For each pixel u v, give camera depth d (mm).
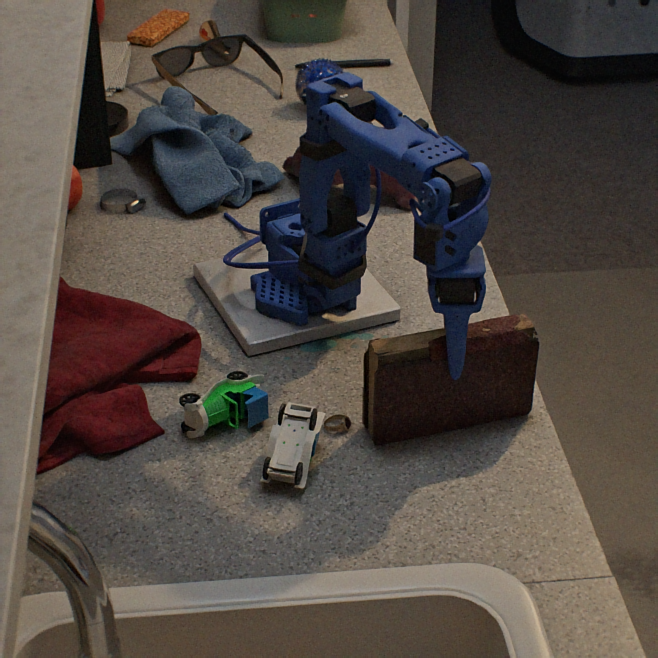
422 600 1021
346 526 1089
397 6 2743
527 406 1207
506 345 1157
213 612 1005
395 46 1945
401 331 1326
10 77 771
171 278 1408
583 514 1101
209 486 1130
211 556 1059
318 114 1153
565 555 1061
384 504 1111
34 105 738
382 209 1535
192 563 1052
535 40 4060
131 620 1001
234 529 1085
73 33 828
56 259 613
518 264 3183
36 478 1138
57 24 840
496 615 1001
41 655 995
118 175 1604
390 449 1172
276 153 1654
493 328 1157
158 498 1117
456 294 1114
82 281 1403
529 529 1086
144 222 1508
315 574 1034
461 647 1040
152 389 1244
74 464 1153
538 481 1136
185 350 1282
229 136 1603
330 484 1132
